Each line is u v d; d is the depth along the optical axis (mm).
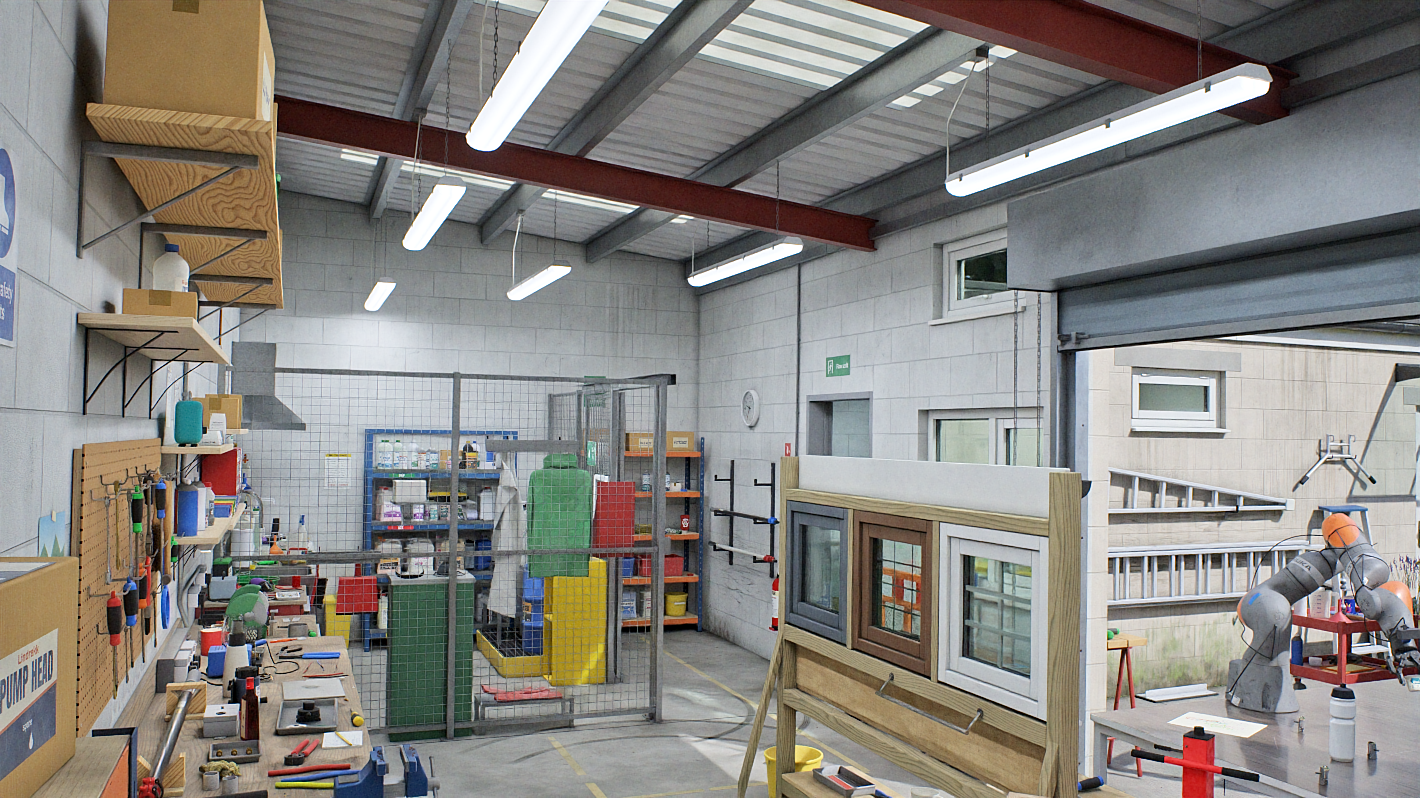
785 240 5848
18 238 1689
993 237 6085
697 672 8095
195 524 3612
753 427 8991
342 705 3424
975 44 4268
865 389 7259
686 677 7925
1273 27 4069
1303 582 4068
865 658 4356
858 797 4726
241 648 3500
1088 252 4710
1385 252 3699
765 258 6115
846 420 10804
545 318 9716
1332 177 3583
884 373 7032
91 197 2303
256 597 4565
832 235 7076
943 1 3589
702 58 5155
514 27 5024
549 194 8161
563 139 6676
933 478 4051
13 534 1723
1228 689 4211
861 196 7066
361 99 6309
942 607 3863
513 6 4816
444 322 9388
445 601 6265
